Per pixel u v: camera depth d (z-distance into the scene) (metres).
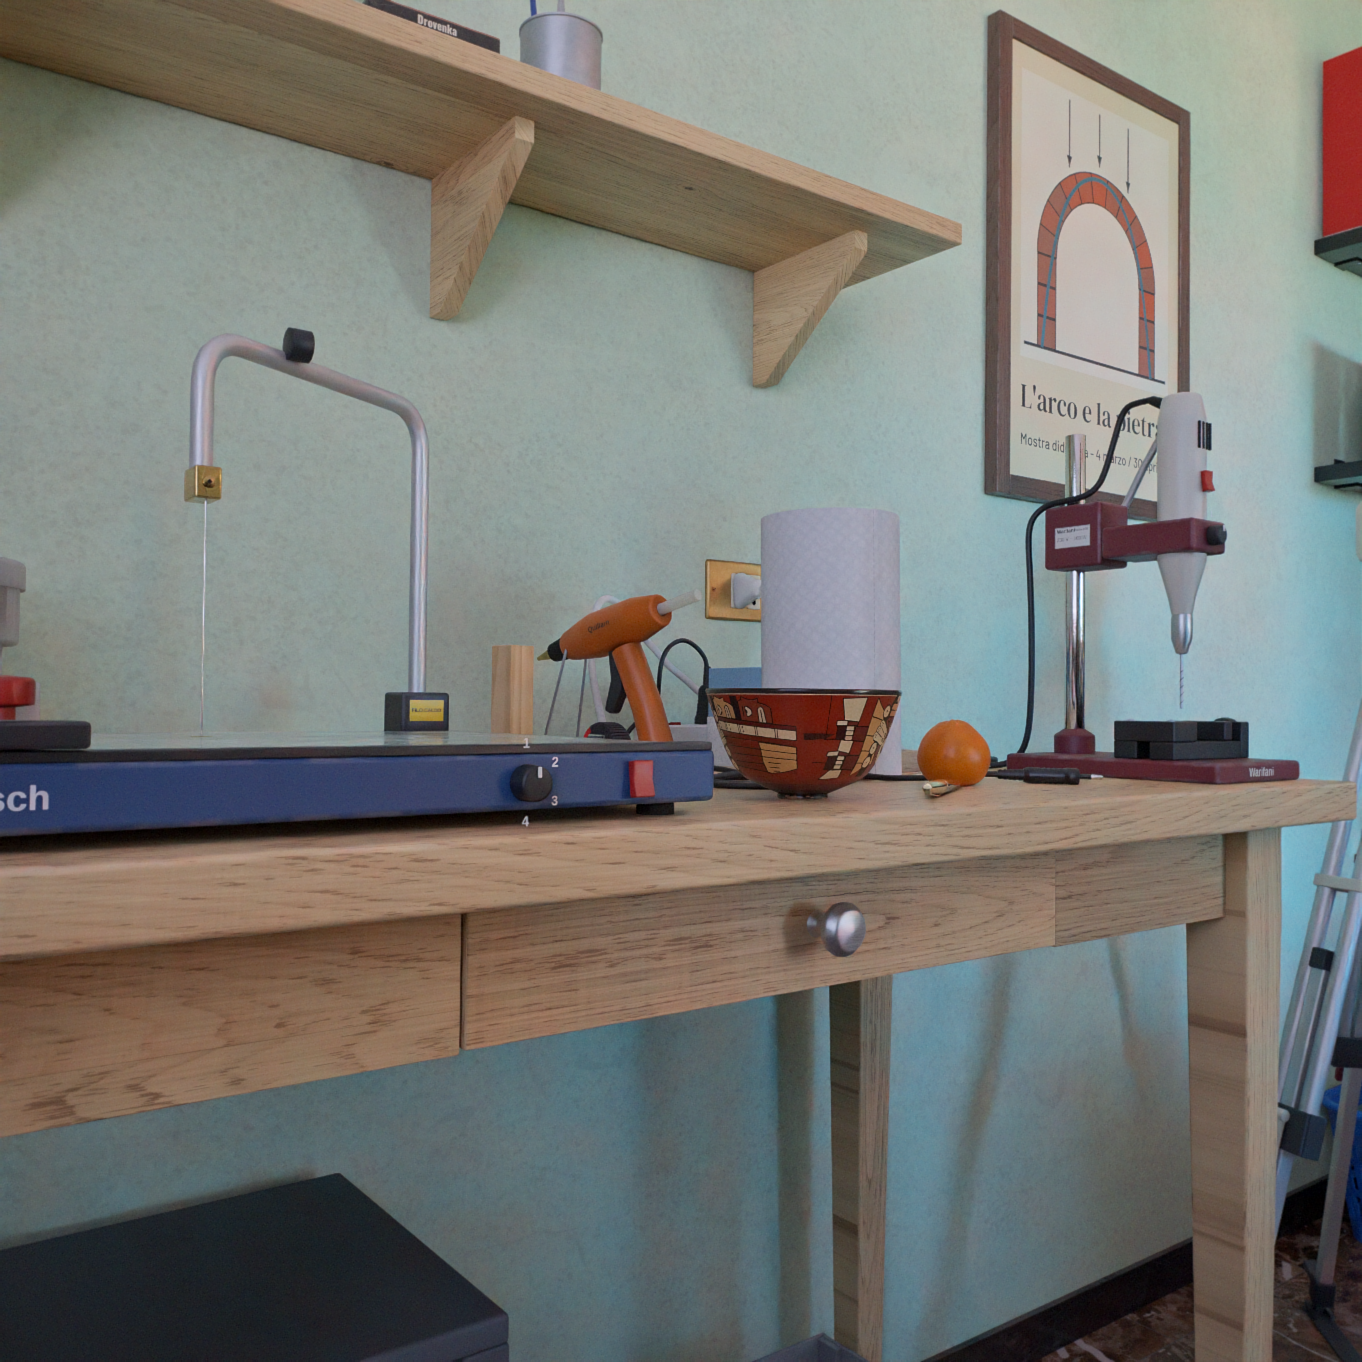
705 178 1.237
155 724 1.085
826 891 0.788
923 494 1.689
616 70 1.390
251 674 1.136
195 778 0.528
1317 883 1.509
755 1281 1.493
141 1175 1.074
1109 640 1.947
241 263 1.135
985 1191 1.751
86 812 0.502
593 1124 1.355
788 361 1.470
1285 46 2.306
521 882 0.583
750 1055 1.492
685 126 1.169
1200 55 2.127
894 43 1.665
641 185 1.256
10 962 0.511
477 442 1.279
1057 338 1.844
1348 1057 1.785
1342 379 2.427
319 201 1.180
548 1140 1.321
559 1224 1.328
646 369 1.410
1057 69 1.851
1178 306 2.040
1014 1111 1.792
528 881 0.585
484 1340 0.874
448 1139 1.250
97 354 1.060
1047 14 1.869
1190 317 2.099
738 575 1.471
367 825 0.622
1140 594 2.000
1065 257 1.858
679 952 0.717
